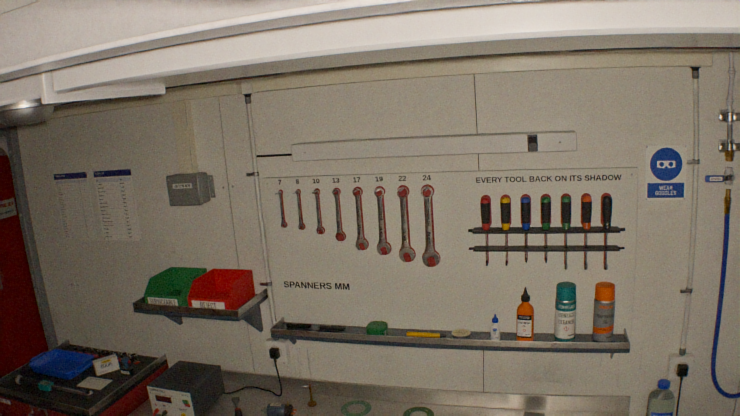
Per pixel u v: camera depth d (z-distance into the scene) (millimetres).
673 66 1482
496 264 1796
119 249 2282
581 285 1726
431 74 1703
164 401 1975
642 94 1562
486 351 1892
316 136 1905
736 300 1594
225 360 2238
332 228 1941
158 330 2315
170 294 2156
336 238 1932
